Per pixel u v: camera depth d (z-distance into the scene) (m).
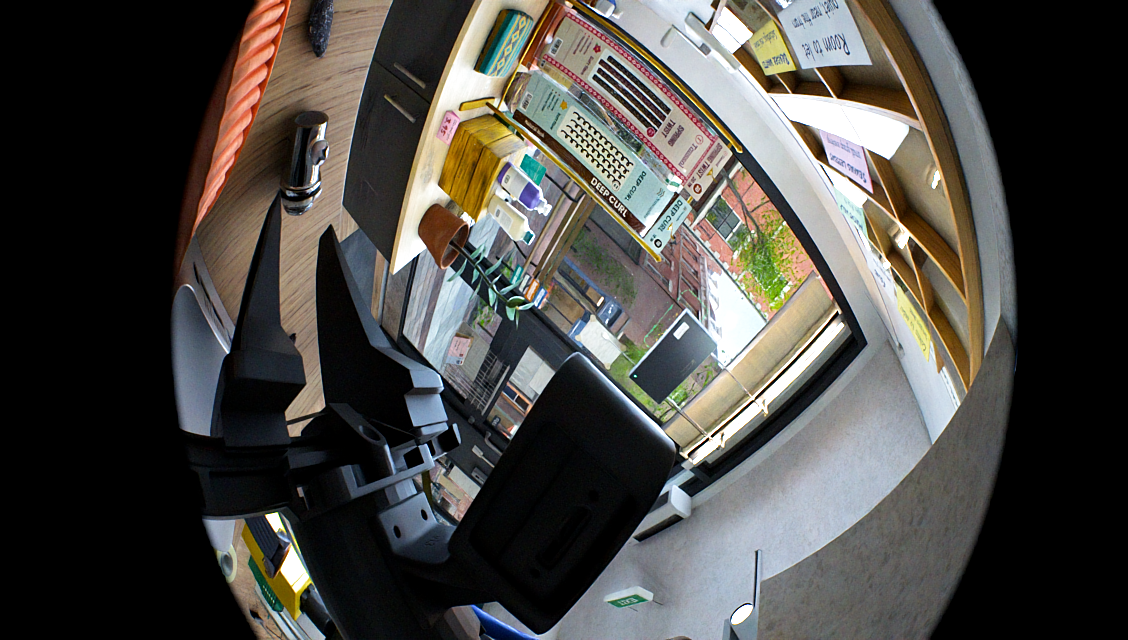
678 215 0.951
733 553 1.447
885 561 0.106
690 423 1.741
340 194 0.149
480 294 1.760
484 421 2.269
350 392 0.108
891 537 0.113
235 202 0.056
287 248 0.116
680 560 1.777
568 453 0.055
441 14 0.637
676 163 0.872
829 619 0.123
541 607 0.052
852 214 0.456
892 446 0.854
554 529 0.054
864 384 1.196
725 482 1.821
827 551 0.167
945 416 0.344
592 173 0.954
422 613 0.059
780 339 1.390
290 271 0.127
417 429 0.111
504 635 0.101
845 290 1.148
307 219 0.126
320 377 0.212
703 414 1.692
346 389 0.108
